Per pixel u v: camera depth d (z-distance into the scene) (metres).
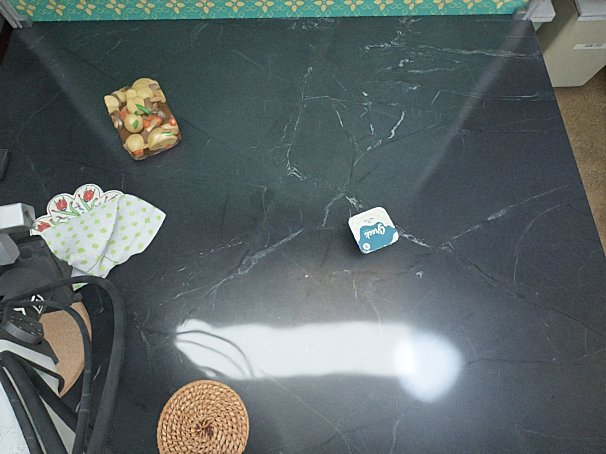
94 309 0.600
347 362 0.571
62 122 0.722
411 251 0.630
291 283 0.613
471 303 0.600
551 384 0.559
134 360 0.573
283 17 0.811
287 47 0.783
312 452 0.530
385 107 0.730
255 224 0.648
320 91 0.744
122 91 0.706
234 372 0.567
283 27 0.802
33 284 0.429
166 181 0.677
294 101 0.736
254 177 0.679
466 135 0.707
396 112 0.726
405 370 0.566
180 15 0.803
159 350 0.578
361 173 0.681
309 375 0.565
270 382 0.562
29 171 0.686
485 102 0.733
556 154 0.693
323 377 0.564
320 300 0.603
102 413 0.184
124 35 0.796
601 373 0.564
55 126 0.719
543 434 0.536
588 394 0.554
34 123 0.721
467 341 0.580
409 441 0.534
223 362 0.572
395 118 0.721
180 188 0.672
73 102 0.738
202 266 0.623
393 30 0.797
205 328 0.589
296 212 0.655
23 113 0.729
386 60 0.770
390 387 0.558
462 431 0.538
